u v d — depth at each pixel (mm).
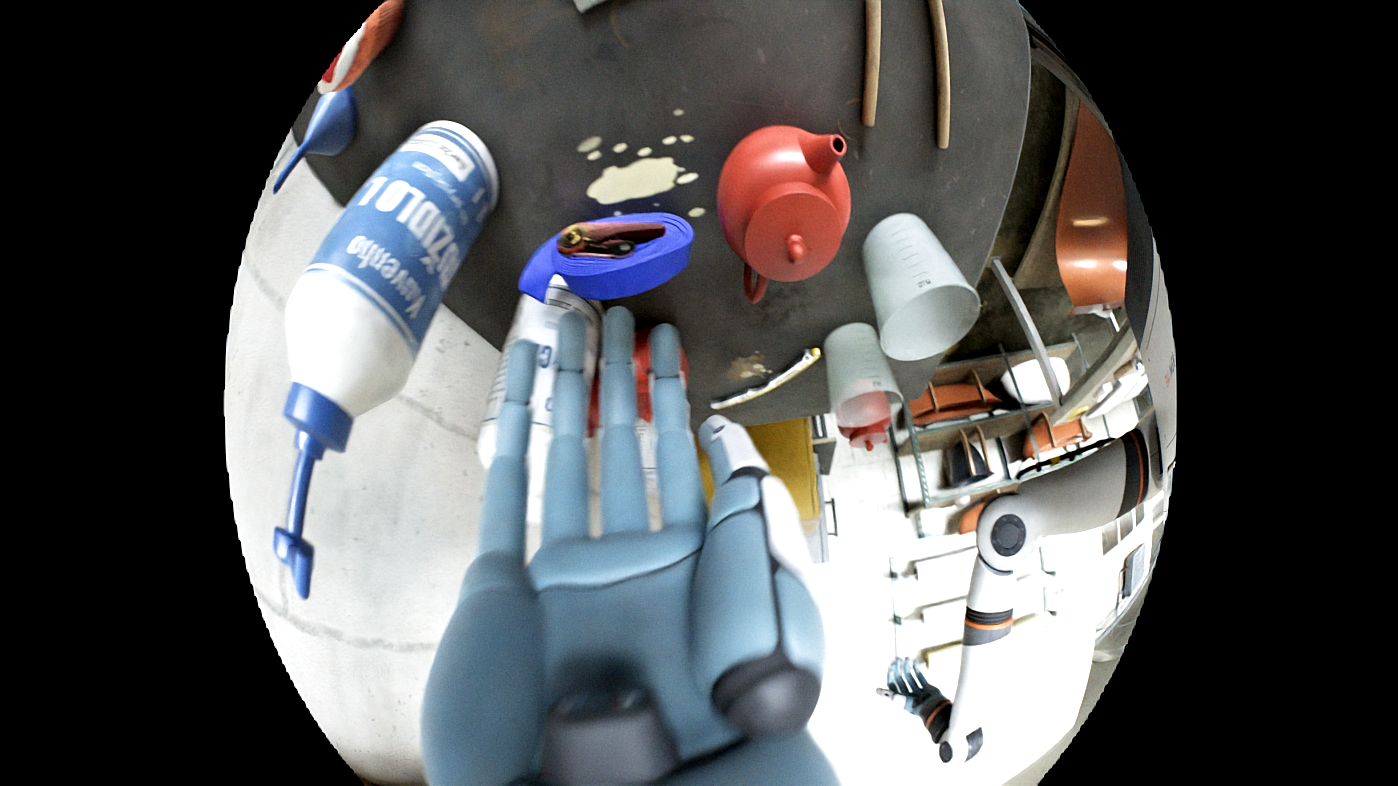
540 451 234
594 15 117
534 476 236
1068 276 699
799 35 129
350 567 172
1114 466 157
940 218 226
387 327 118
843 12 110
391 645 187
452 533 305
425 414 295
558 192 224
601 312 337
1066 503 208
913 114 157
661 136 193
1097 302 611
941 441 1848
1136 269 77
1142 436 120
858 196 224
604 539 79
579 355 120
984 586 274
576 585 65
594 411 419
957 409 1943
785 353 418
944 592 1633
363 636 159
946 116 143
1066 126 361
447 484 312
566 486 96
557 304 284
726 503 71
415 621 227
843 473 2222
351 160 134
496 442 93
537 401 243
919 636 1583
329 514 162
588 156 201
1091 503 178
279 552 50
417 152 129
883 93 150
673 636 54
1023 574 1410
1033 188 761
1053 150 563
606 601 63
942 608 1487
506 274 293
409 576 237
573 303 294
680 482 107
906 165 193
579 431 115
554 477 98
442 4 70
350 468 195
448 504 308
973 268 265
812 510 916
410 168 124
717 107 175
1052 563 1312
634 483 106
